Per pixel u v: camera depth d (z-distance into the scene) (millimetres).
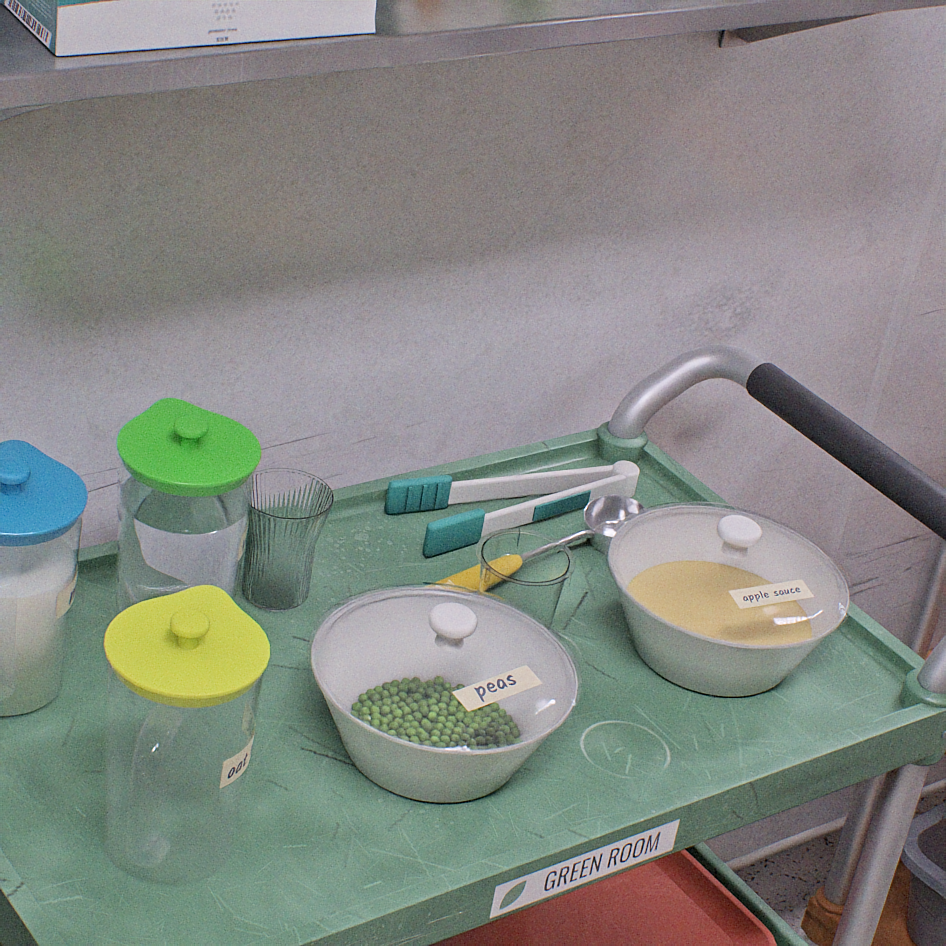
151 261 1752
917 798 1849
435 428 2038
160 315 1785
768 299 2222
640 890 2072
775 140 2106
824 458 2418
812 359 2315
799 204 2175
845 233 2240
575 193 1987
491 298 1994
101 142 1668
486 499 1970
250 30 1389
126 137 1679
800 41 2056
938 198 2299
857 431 1957
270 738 1648
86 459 1817
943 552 2343
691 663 1745
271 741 1645
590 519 1952
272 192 1787
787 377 2024
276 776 1612
